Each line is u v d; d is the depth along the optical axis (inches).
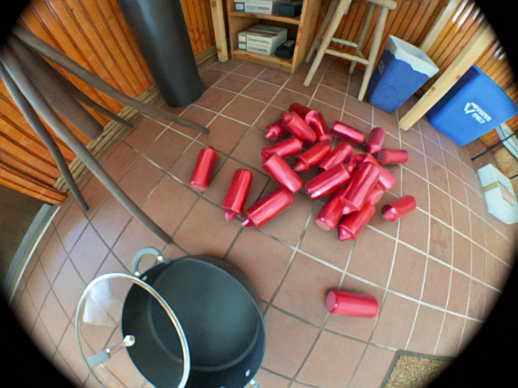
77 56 11.65
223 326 10.95
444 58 18.74
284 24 31.17
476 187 16.64
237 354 9.62
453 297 9.48
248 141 21.00
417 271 12.14
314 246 14.64
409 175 18.31
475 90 13.06
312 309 11.68
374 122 23.35
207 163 16.93
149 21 12.29
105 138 20.12
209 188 17.81
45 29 6.93
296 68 30.05
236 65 31.62
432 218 14.99
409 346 8.09
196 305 11.82
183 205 16.81
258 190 17.69
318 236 15.11
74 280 11.54
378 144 18.12
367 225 15.41
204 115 23.61
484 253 10.94
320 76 29.80
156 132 22.19
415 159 19.70
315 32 32.13
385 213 14.51
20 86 3.81
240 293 12.50
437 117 21.89
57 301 9.73
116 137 21.91
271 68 30.95
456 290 9.80
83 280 11.80
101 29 12.32
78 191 13.23
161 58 16.61
